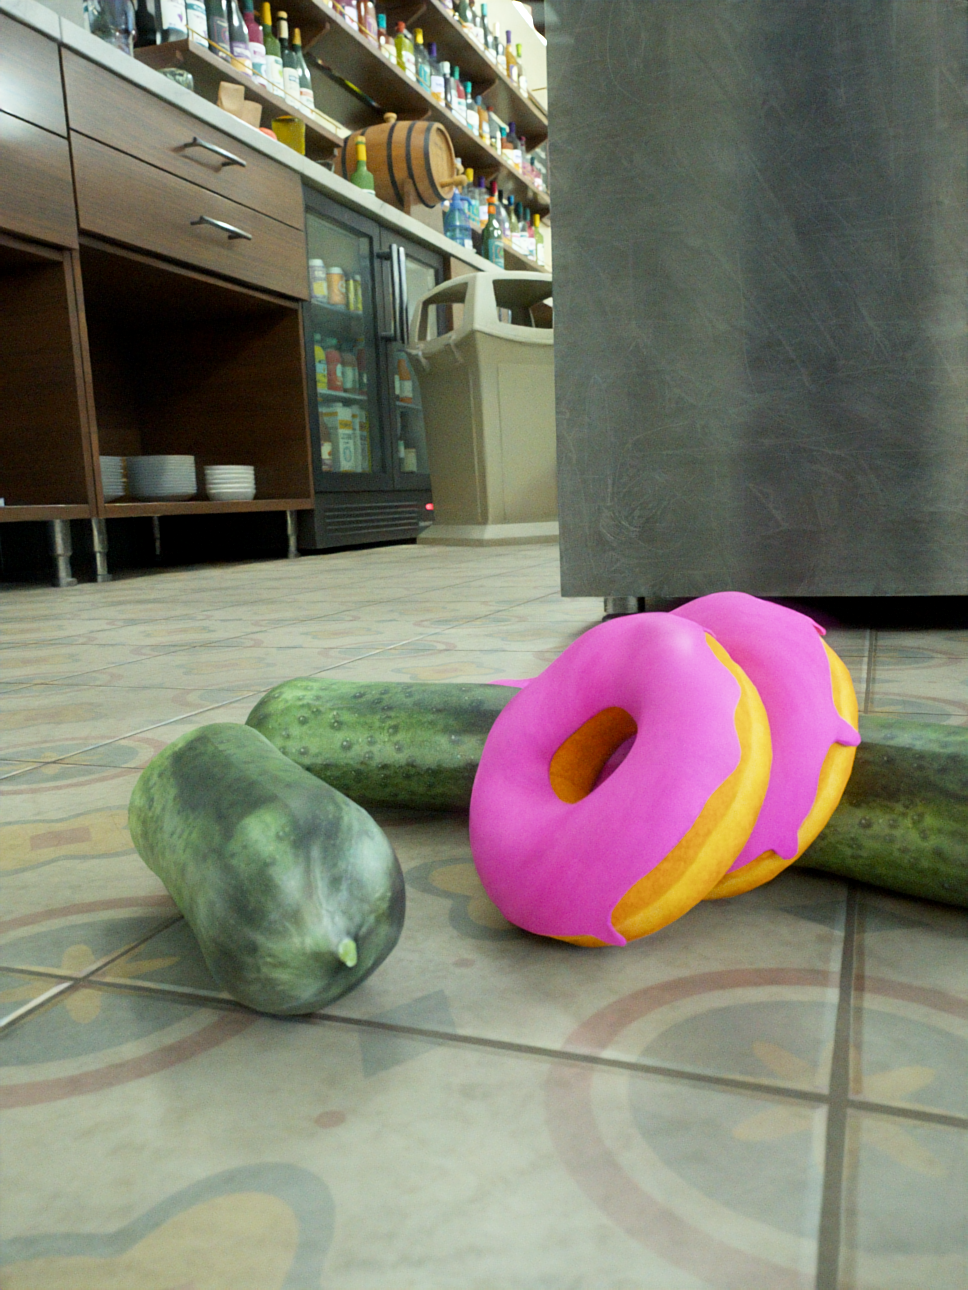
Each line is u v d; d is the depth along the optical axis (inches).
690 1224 7.29
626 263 35.20
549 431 112.30
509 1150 8.17
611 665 12.08
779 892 13.09
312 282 110.93
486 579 65.47
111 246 75.68
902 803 11.93
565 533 37.34
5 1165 8.30
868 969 10.96
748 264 33.85
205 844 10.38
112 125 74.53
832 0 31.96
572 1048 9.61
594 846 10.55
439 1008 10.45
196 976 11.41
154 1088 9.26
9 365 74.34
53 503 74.82
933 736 12.19
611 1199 7.57
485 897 13.28
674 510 35.84
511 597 53.00
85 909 13.48
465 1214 7.48
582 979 10.95
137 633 43.76
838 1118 8.43
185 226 82.17
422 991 10.83
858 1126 8.32
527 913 11.25
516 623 41.98
